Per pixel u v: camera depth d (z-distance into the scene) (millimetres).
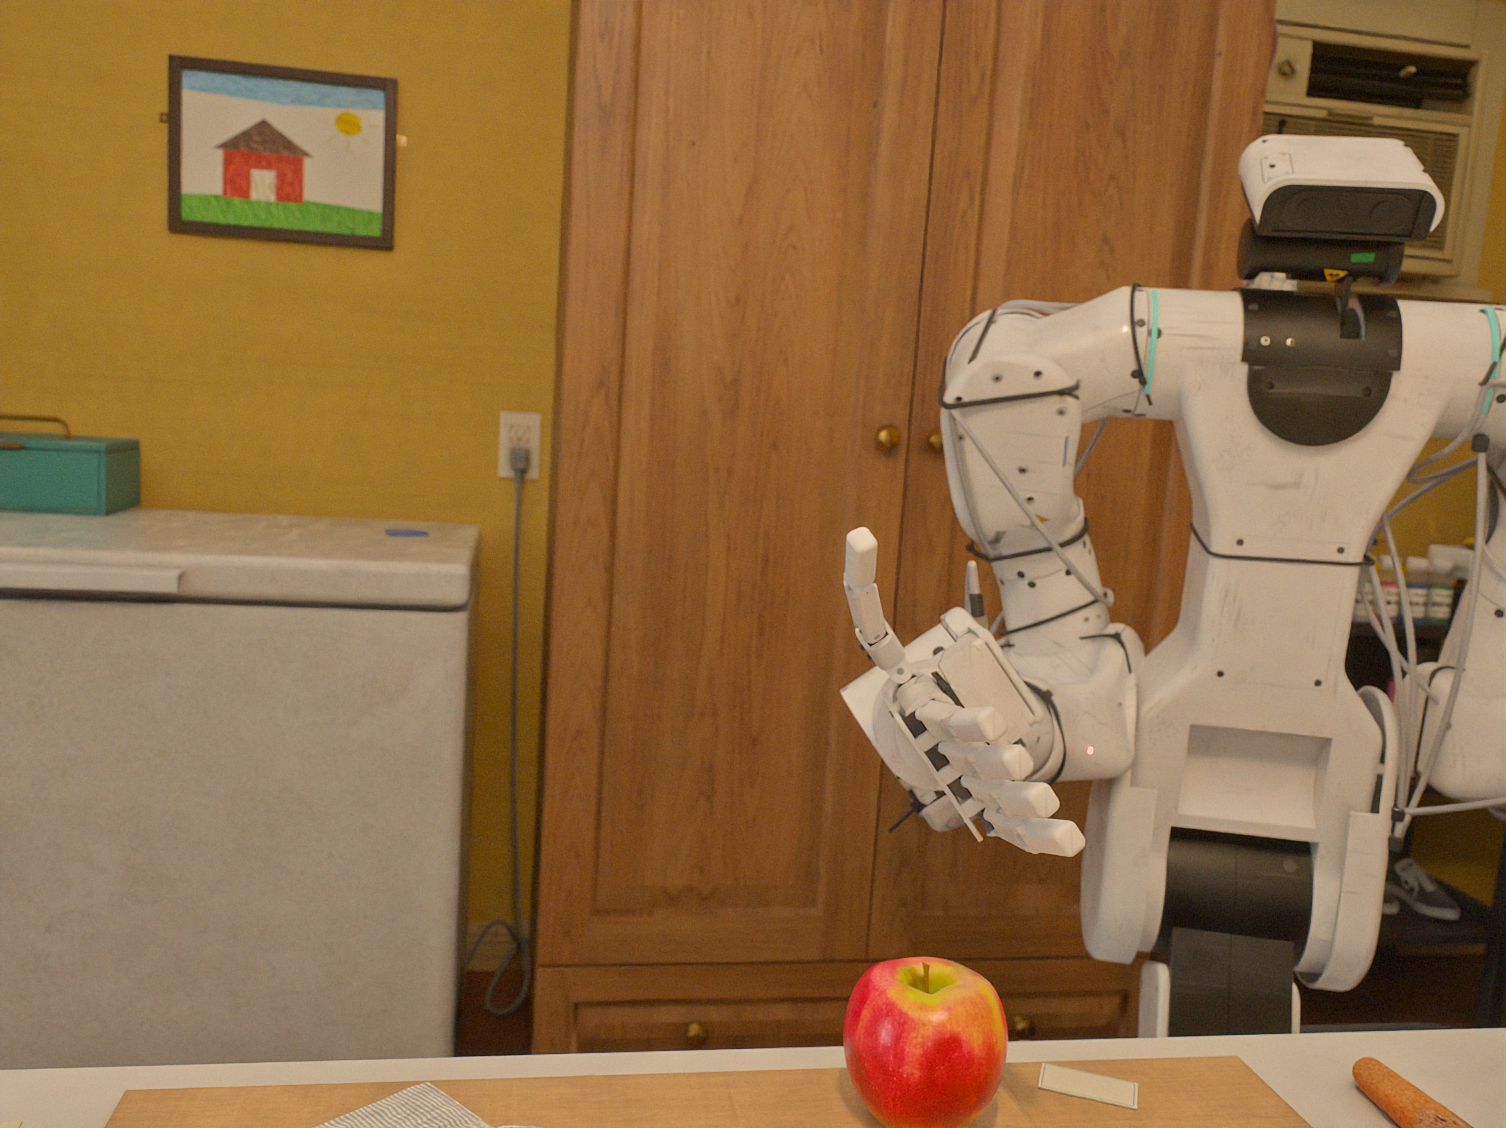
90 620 1576
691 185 1652
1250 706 1005
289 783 1647
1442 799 2670
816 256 1694
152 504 2146
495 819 2327
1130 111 1739
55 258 2066
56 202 2054
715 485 1715
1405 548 2568
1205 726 1024
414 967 1711
